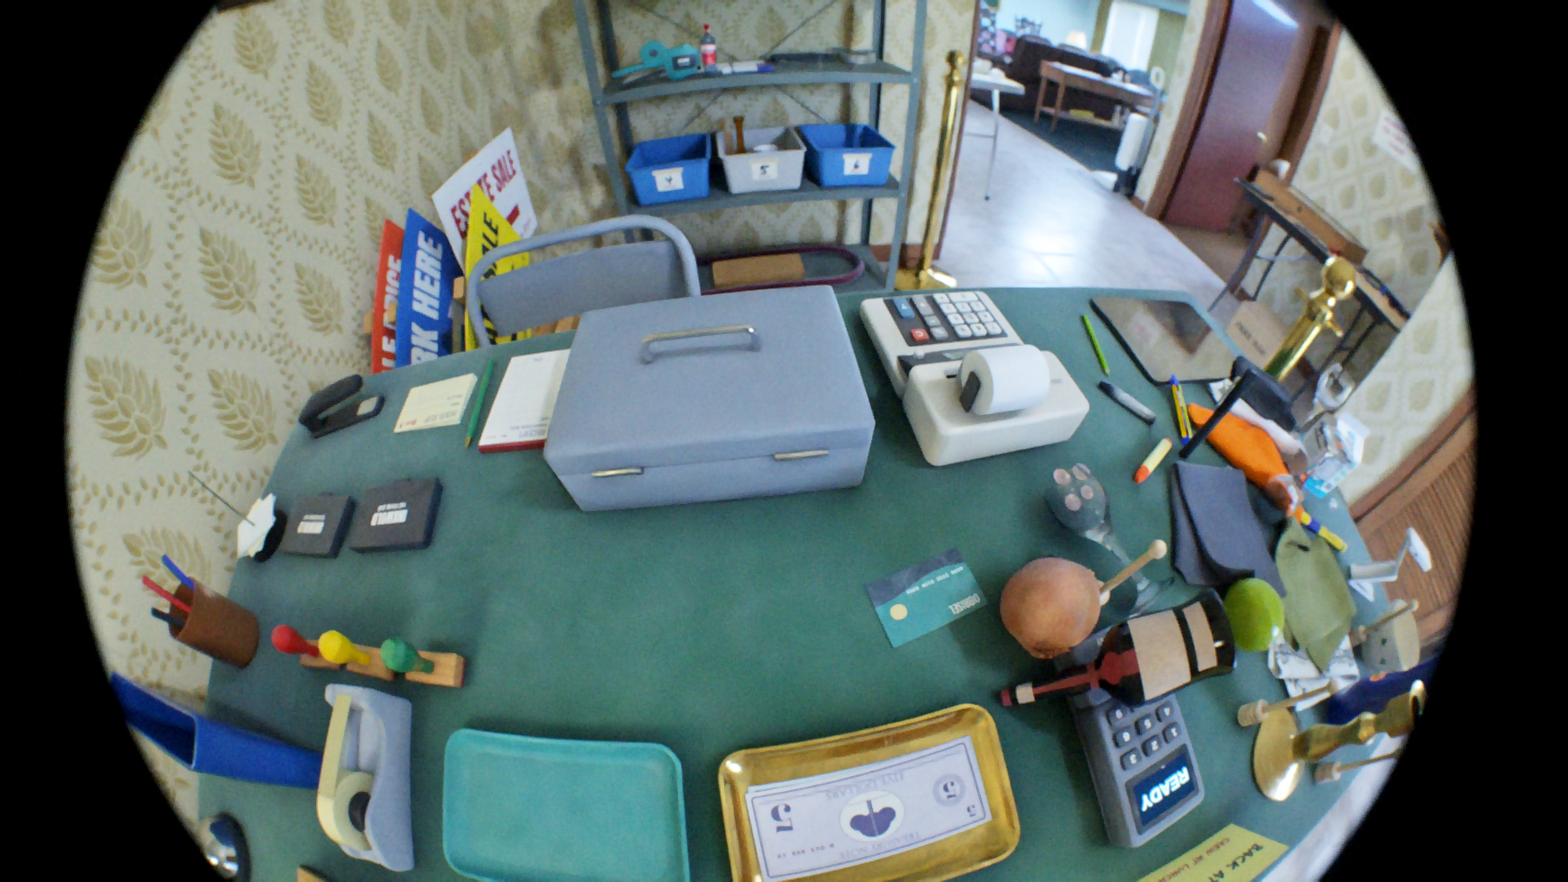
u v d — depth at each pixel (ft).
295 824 0.590
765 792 0.822
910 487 1.305
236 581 1.070
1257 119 5.388
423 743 0.851
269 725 0.767
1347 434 0.940
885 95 4.456
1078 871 0.621
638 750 0.864
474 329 2.240
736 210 5.529
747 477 1.210
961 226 7.129
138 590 0.587
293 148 1.411
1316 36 3.142
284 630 0.798
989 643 1.014
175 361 0.886
